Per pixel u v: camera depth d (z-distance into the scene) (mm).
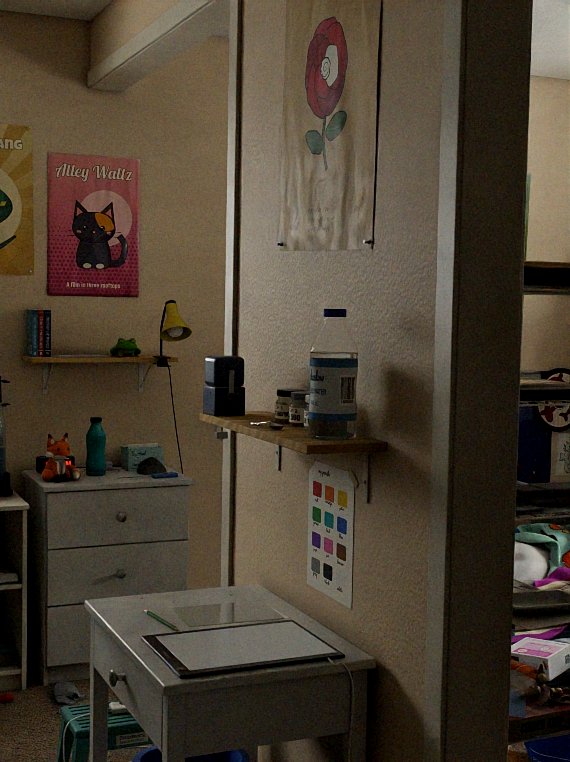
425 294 1962
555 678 3691
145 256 4345
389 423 2086
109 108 4247
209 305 4467
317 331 2373
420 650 1988
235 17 2769
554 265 2154
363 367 2181
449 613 1894
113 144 4263
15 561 3953
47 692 3844
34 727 3530
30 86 4120
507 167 1877
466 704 1918
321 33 2337
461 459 1879
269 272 2613
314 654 2108
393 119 2062
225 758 2553
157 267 4368
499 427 1906
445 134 1874
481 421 1890
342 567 2270
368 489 2161
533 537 4680
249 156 2723
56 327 4221
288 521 2524
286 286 2523
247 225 2739
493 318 1886
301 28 2430
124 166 4284
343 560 2266
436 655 1915
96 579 3936
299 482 2466
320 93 2347
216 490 4534
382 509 2114
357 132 2193
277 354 2574
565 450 5243
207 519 4527
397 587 2063
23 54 4102
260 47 2652
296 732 2074
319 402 2097
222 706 2009
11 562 4029
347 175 2232
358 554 2207
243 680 2003
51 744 3398
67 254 4217
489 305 1881
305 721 2081
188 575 4510
